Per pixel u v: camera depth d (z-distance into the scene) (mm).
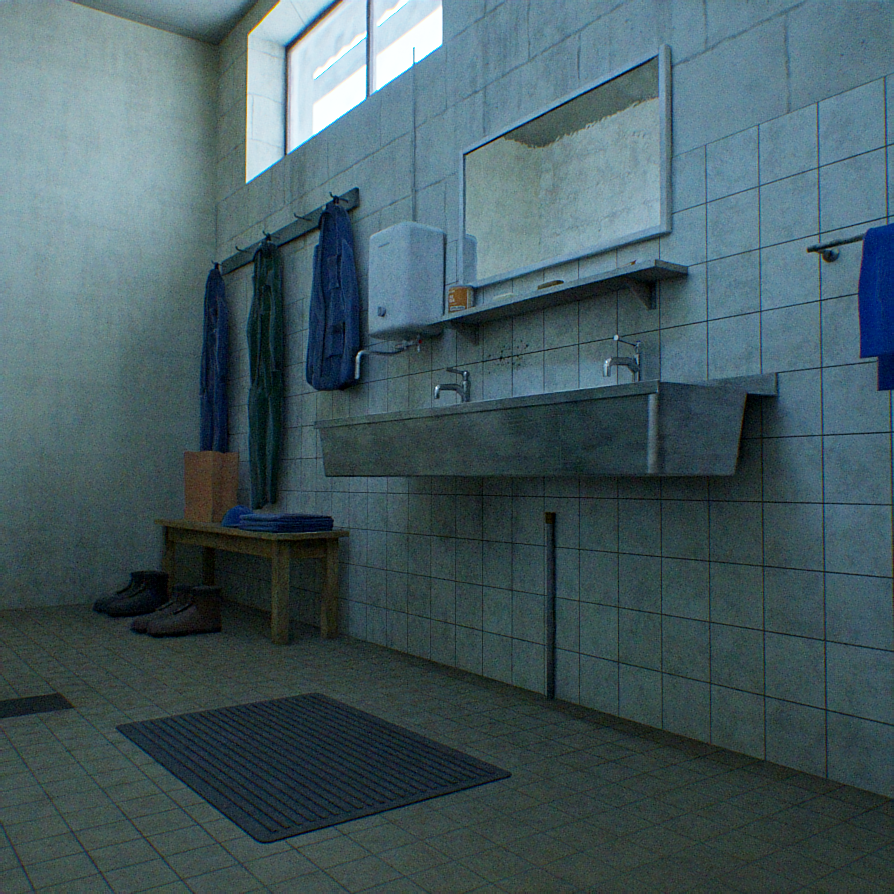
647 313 2275
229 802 1679
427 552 3079
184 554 4752
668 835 1539
